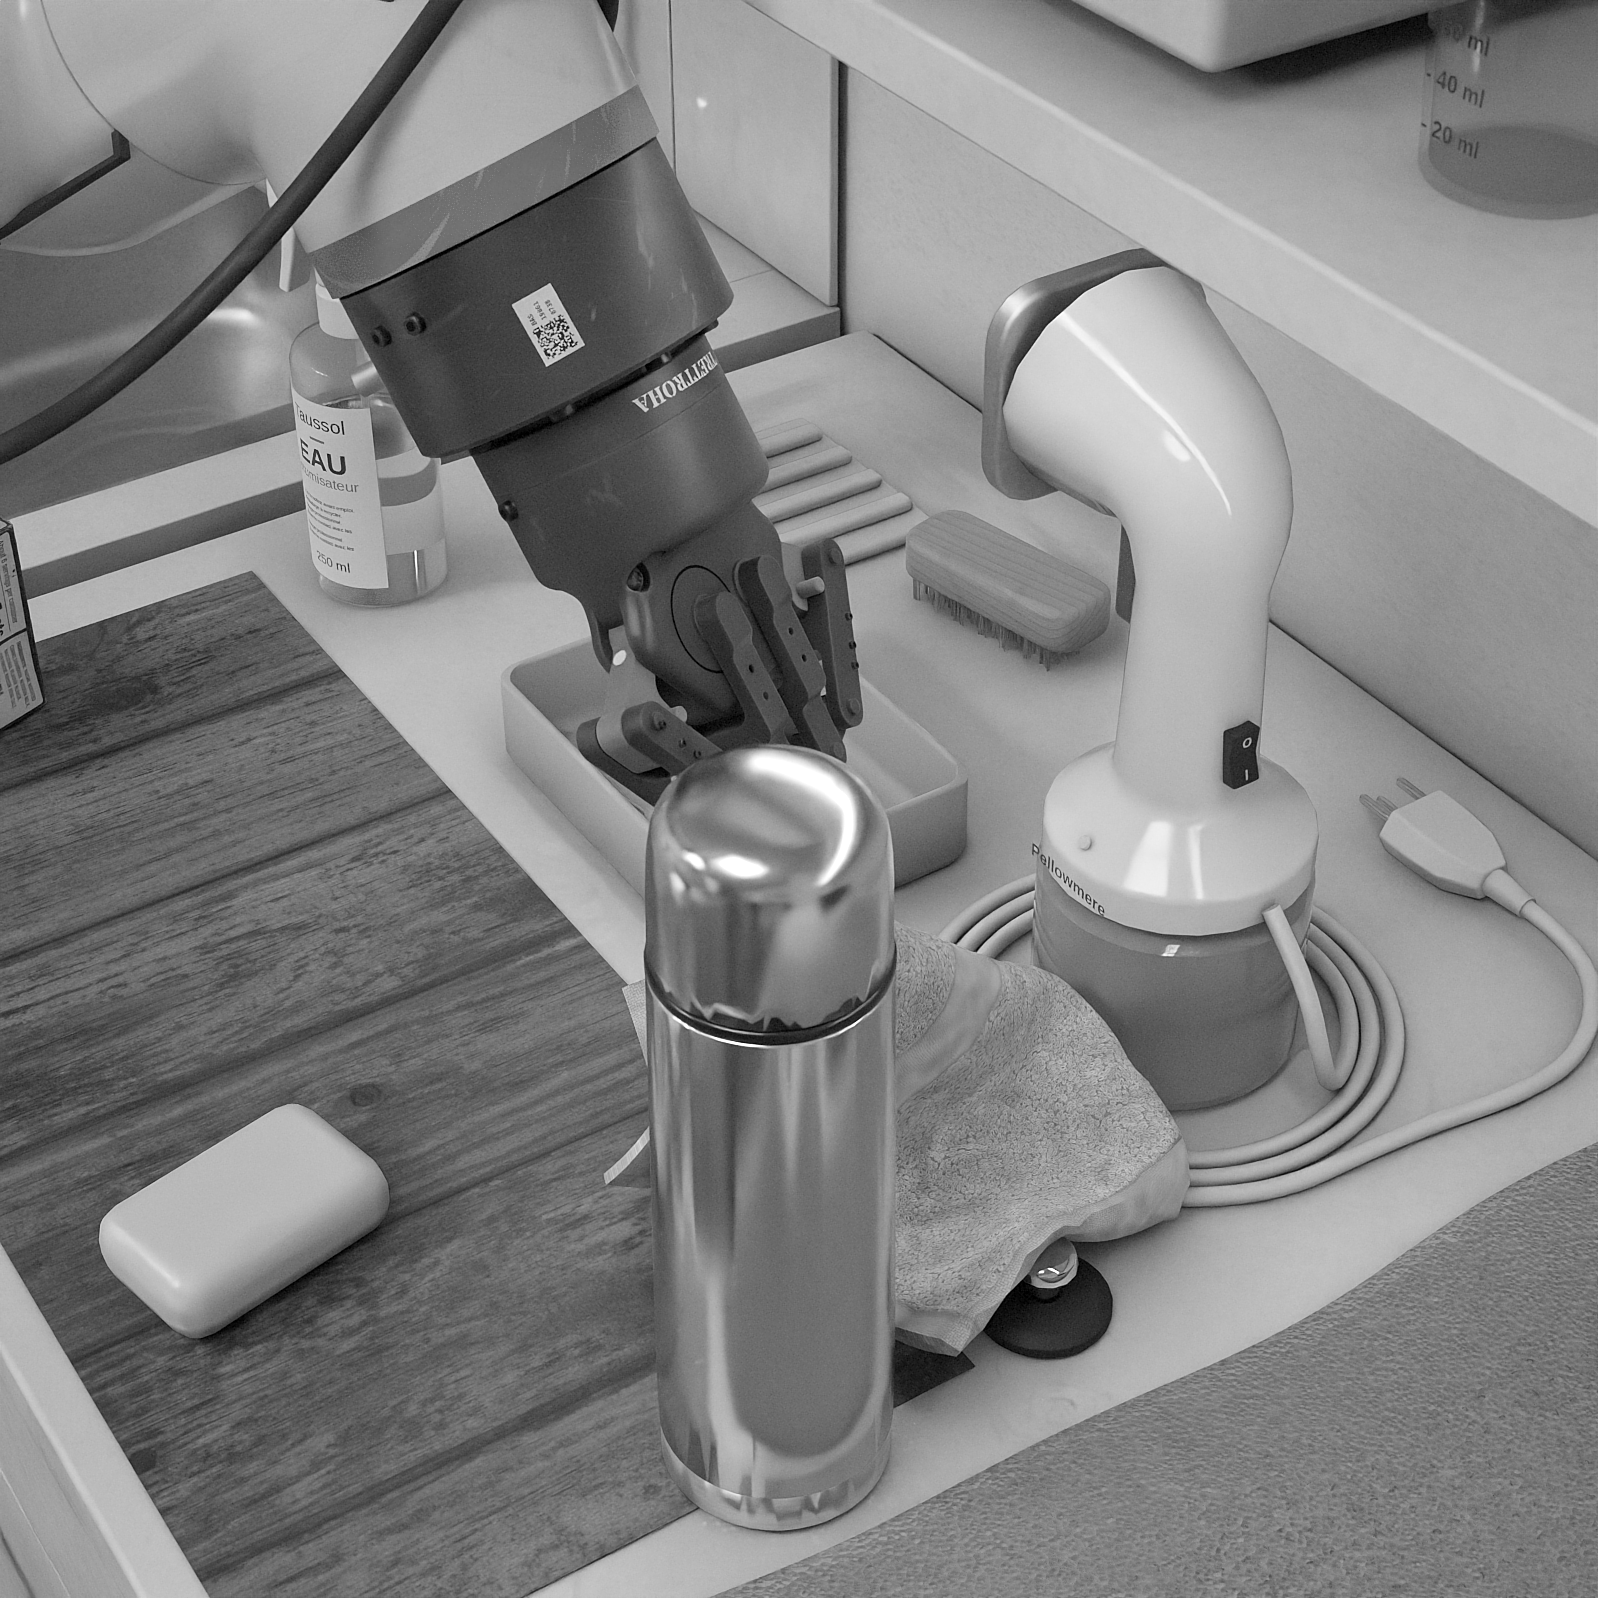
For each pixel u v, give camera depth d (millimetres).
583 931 1067
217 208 1716
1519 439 588
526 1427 881
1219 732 919
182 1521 853
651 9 1491
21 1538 1215
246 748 1155
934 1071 909
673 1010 739
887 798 1122
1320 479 1170
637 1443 876
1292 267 631
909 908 1076
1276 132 676
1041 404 889
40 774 1142
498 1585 835
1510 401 586
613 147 778
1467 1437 871
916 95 734
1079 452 885
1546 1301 913
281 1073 1006
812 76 1379
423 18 742
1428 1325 906
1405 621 1155
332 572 1227
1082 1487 857
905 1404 889
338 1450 874
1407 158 665
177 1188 922
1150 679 915
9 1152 975
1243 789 940
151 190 831
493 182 762
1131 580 930
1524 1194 950
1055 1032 961
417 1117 988
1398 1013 1019
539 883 1089
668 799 728
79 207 840
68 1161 972
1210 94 692
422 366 788
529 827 1115
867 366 1397
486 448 804
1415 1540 842
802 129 1404
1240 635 900
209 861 1098
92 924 1069
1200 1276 930
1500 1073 1004
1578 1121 984
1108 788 952
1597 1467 862
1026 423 896
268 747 1155
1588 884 1085
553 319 773
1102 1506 851
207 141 804
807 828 713
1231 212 644
